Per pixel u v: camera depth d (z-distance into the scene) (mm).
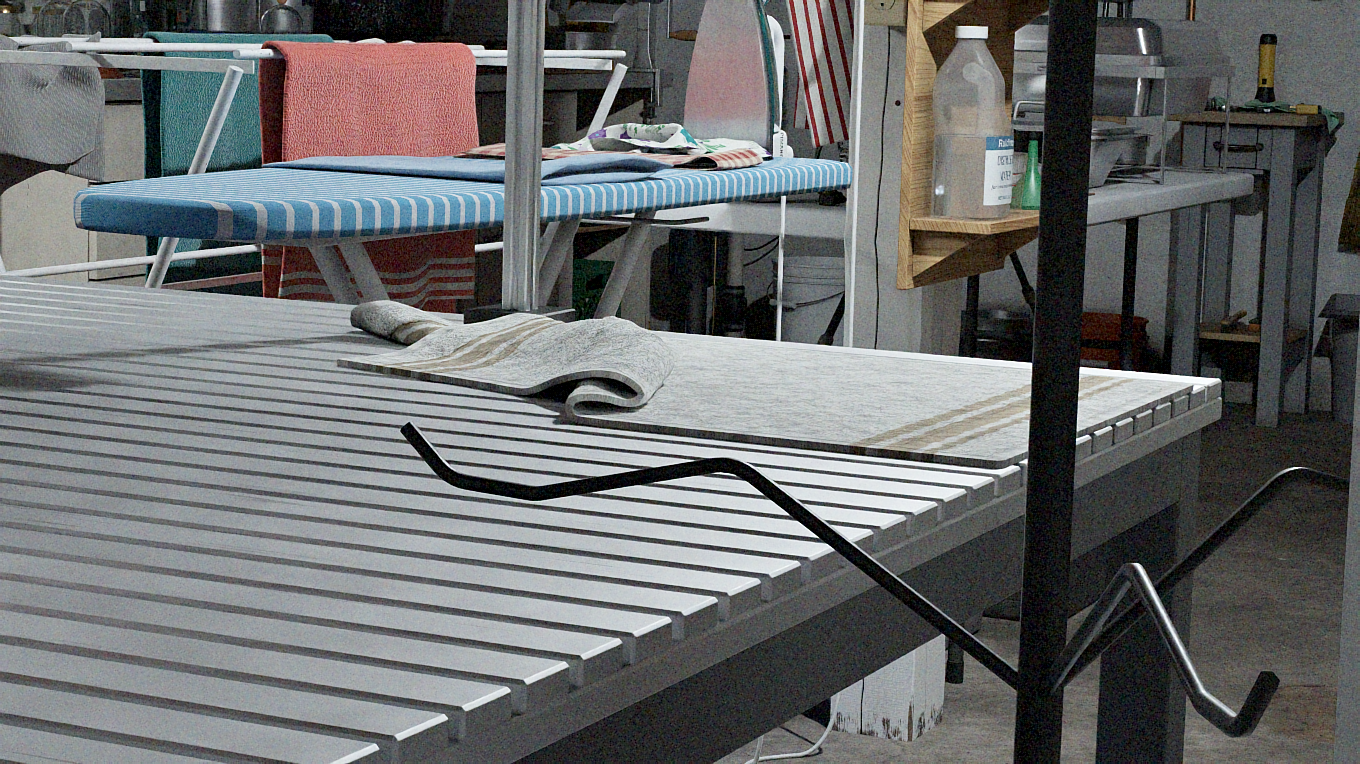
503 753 892
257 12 5769
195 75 3407
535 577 1068
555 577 1069
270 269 2891
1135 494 1616
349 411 1492
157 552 1095
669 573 1084
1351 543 261
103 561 1077
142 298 2027
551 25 7758
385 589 1038
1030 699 545
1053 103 531
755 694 1109
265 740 820
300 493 1237
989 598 1378
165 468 1292
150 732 825
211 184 2484
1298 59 7515
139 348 1735
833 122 3932
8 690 870
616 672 968
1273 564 5358
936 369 1718
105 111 4992
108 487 1237
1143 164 5455
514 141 1902
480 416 1488
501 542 1141
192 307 1977
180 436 1389
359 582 1049
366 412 1490
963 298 8019
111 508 1186
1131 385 1669
